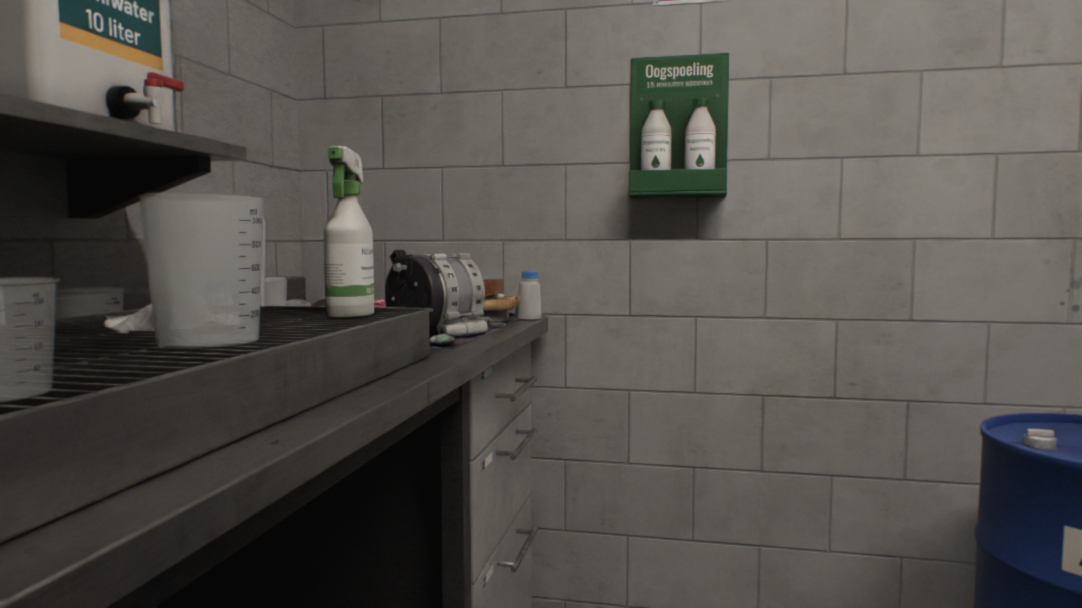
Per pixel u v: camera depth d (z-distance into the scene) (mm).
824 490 1626
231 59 1545
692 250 1642
